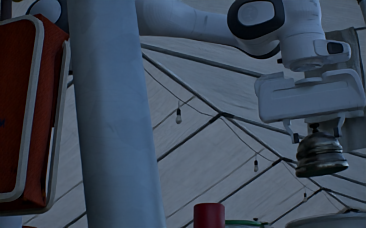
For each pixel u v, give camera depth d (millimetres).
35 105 586
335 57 1252
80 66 382
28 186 563
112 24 386
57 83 634
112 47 380
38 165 582
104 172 352
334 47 1239
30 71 584
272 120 1263
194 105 6934
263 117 1265
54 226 7665
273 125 6967
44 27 614
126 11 396
